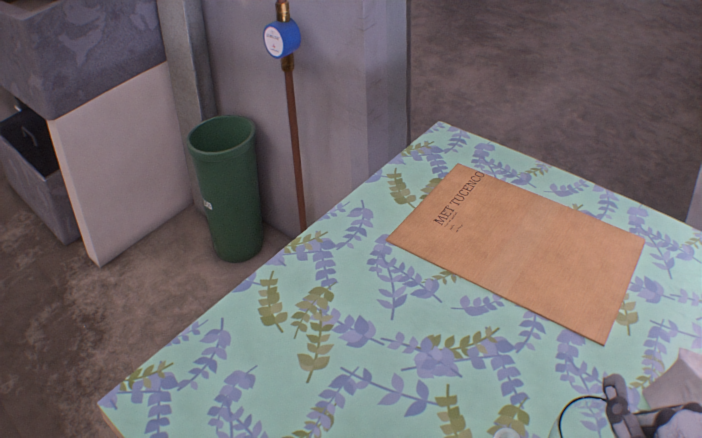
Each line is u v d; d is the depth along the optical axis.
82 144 1.904
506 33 3.614
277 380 0.792
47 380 1.718
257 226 2.081
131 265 2.125
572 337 0.813
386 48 1.621
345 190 1.857
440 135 1.251
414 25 3.762
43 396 1.670
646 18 3.851
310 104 1.793
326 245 1.001
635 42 3.501
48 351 1.811
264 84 1.908
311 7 1.609
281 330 0.861
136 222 2.195
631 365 0.763
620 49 3.411
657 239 0.957
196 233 2.248
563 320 0.834
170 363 0.821
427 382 0.776
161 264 2.121
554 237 0.975
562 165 2.462
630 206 1.032
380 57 1.612
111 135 1.987
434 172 1.147
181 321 1.901
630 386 0.737
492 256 0.950
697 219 1.091
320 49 1.659
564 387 0.749
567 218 1.012
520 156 1.175
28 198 2.396
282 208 2.150
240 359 0.823
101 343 1.837
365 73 1.581
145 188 2.181
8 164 2.442
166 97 2.126
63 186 2.140
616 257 0.927
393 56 1.660
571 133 2.659
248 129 2.002
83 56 1.801
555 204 1.044
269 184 2.143
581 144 2.584
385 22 1.579
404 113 1.802
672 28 3.713
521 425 0.712
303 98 1.804
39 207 2.298
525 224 1.006
